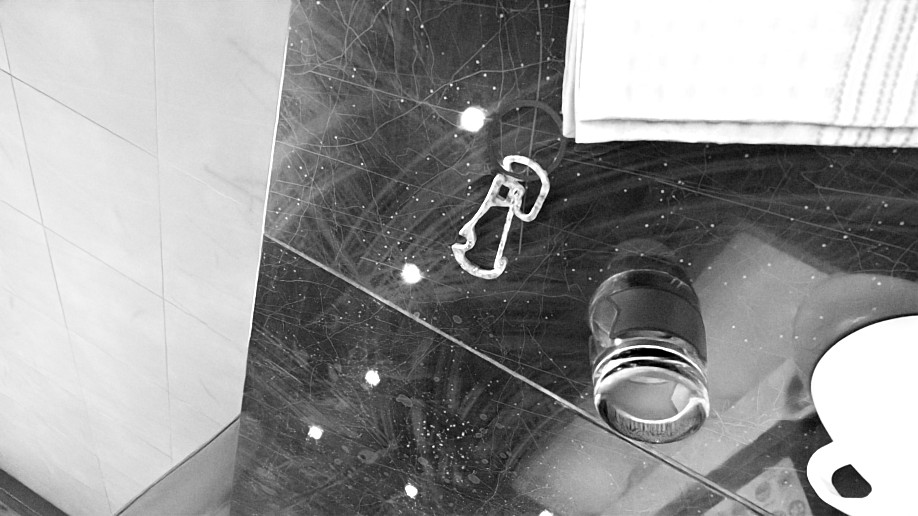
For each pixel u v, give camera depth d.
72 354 2.049
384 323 0.240
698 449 0.209
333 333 0.258
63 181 1.457
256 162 1.144
